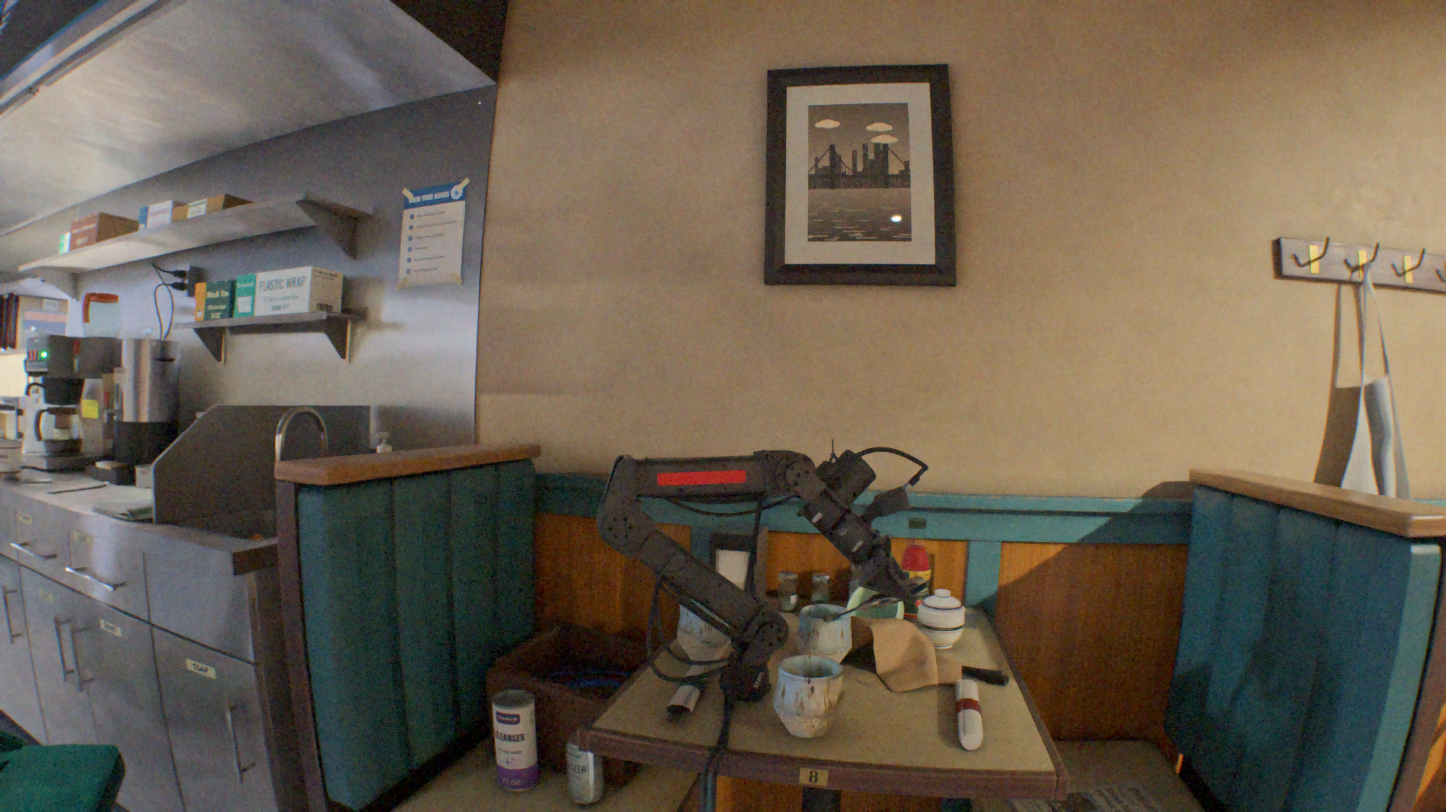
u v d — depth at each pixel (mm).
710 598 916
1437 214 1104
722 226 1527
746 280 1515
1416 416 1135
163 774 1076
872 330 1451
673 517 1537
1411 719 569
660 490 899
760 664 929
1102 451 1335
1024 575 1365
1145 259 1307
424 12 1332
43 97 1286
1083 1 1320
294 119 1764
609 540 869
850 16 1451
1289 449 1226
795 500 1452
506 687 1192
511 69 1661
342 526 948
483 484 1342
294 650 941
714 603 917
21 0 1245
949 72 1401
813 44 1473
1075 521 1331
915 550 1302
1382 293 1157
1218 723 980
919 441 1429
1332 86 1169
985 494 1382
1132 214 1311
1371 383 1139
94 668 1134
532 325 1640
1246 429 1253
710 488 913
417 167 1725
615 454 1590
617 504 870
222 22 1175
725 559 1352
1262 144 1227
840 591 1458
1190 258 1281
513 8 1663
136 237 1693
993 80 1378
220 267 1933
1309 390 1212
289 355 1842
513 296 1653
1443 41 1064
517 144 1653
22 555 1226
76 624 1150
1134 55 1296
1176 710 1163
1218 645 1031
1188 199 1278
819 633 1032
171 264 2010
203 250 1960
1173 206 1287
